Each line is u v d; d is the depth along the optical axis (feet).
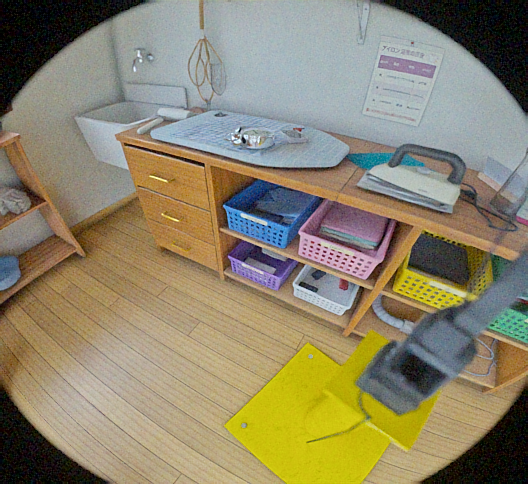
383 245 2.954
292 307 4.113
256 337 3.706
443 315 1.086
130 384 3.107
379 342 1.675
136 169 3.477
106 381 3.104
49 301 3.936
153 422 2.797
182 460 2.518
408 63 2.458
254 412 2.927
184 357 3.433
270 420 2.866
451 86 2.406
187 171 3.004
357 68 2.752
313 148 2.671
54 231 4.641
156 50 3.743
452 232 1.921
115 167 5.373
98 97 4.332
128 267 4.586
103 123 3.622
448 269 3.030
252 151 2.532
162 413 2.883
